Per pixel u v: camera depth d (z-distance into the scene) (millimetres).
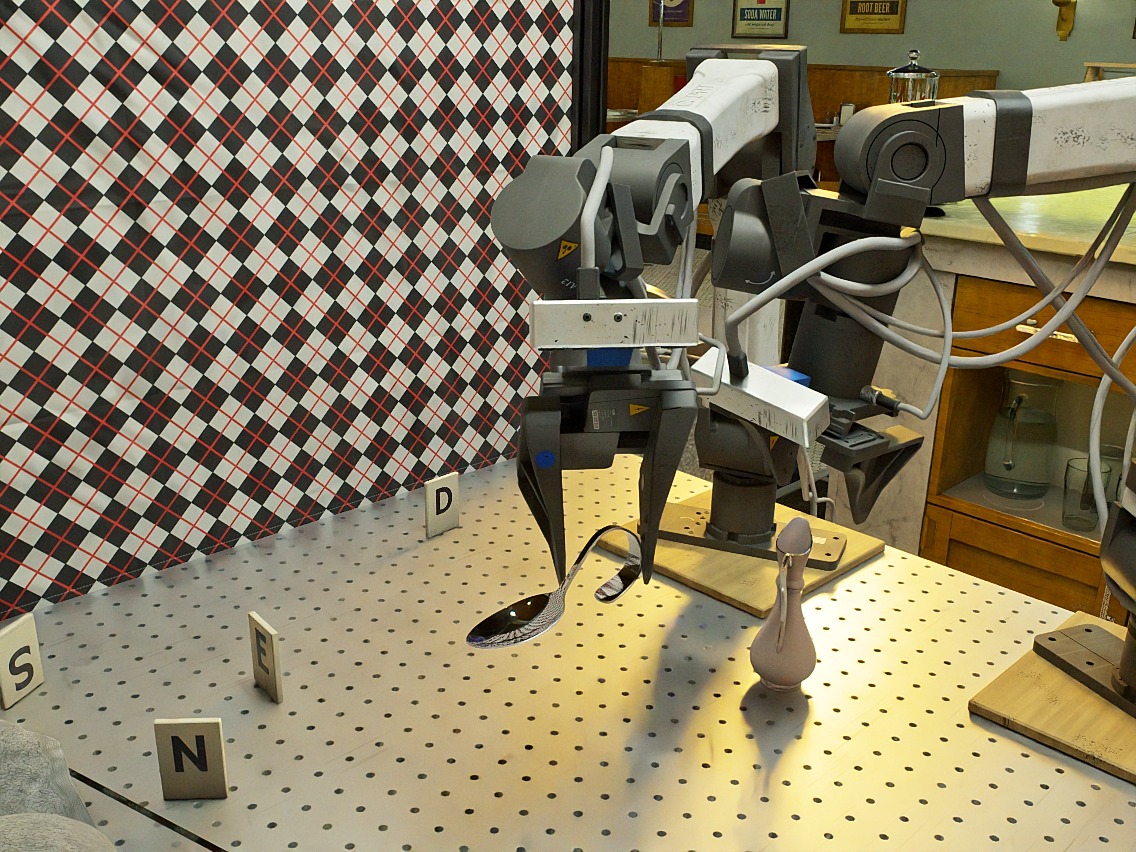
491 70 1158
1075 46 6211
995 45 6531
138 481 994
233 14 947
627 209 670
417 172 1124
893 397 748
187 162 952
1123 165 677
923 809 727
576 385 627
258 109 986
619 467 1304
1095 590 1966
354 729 801
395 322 1153
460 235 1184
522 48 1179
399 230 1127
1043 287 753
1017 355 720
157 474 1006
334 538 1105
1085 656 875
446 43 1109
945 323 703
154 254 952
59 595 968
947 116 657
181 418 1009
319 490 1138
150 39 903
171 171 944
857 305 694
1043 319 1918
